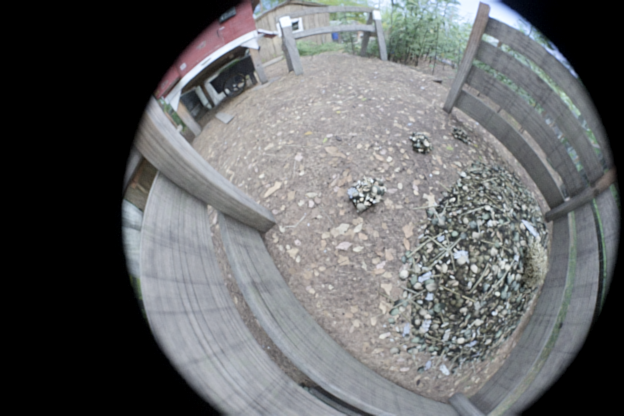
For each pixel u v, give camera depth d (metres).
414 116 0.518
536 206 0.254
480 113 0.448
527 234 0.208
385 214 0.350
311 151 0.420
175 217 0.054
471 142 0.487
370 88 0.630
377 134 0.456
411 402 0.105
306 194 0.359
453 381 0.167
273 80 0.896
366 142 0.438
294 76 0.848
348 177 0.382
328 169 0.393
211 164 0.421
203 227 0.106
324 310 0.261
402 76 0.773
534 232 0.201
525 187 0.335
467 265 0.239
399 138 0.453
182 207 0.071
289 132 0.464
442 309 0.231
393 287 0.287
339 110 0.518
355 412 0.093
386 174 0.392
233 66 0.496
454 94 0.452
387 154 0.421
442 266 0.270
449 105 0.522
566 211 0.225
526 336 0.144
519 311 0.169
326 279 0.289
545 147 0.246
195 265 0.066
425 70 1.405
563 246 0.197
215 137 0.530
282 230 0.323
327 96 0.582
